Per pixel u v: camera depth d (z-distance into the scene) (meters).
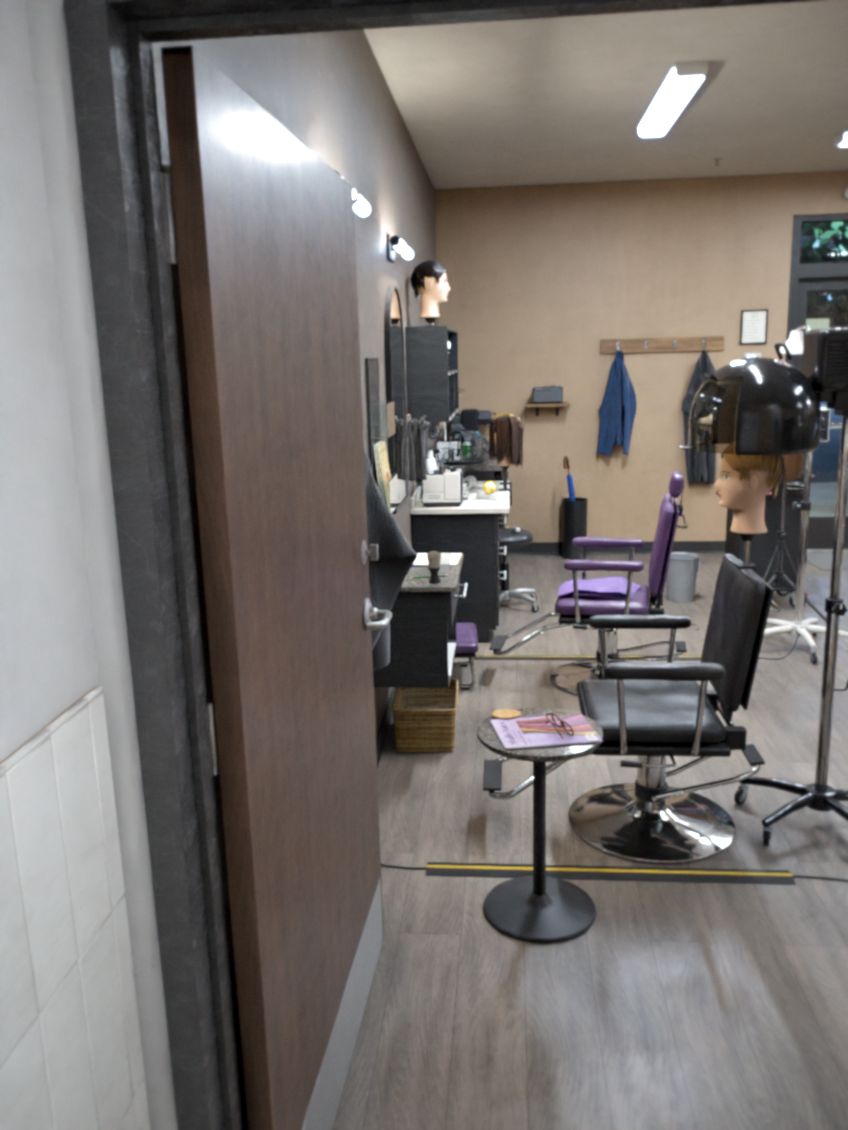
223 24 1.120
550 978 2.517
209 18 1.120
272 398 1.573
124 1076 1.321
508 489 5.866
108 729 1.290
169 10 1.100
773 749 3.906
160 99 1.515
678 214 7.138
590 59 4.142
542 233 7.258
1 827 1.008
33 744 1.076
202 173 1.248
